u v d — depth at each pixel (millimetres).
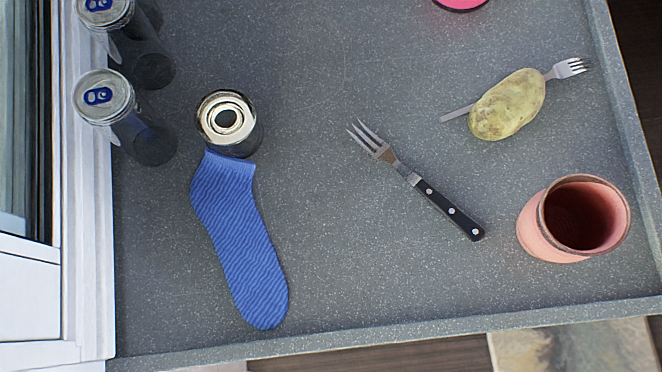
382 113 702
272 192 681
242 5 746
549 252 589
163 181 689
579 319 618
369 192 677
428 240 660
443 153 686
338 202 675
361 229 666
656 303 620
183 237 670
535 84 657
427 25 730
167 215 678
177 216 677
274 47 730
